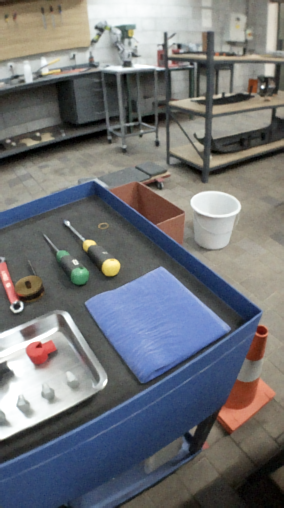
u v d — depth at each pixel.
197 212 1.715
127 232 0.637
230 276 1.662
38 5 2.839
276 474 0.697
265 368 1.194
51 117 3.748
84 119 3.350
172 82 4.388
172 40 3.981
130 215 0.654
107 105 3.262
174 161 2.997
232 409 1.021
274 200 2.292
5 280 0.528
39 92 3.485
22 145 3.207
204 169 2.504
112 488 0.773
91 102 3.280
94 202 0.748
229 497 0.805
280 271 1.656
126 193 1.562
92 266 0.559
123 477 0.800
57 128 3.620
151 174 2.496
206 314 0.443
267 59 2.205
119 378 0.379
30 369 0.392
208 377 0.415
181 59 2.171
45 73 3.164
